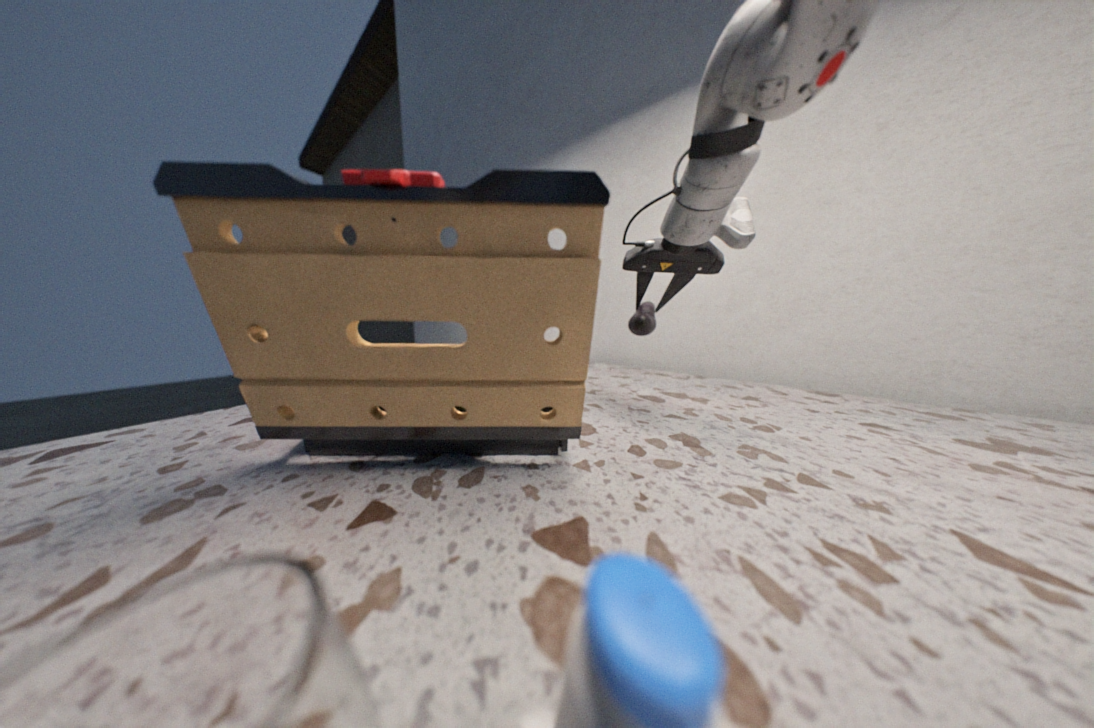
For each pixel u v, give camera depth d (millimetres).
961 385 584
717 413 498
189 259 216
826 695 125
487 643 143
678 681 60
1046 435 416
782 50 179
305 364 252
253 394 263
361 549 200
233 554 195
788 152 708
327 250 223
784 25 181
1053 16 477
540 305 235
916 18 564
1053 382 518
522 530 220
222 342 243
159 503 247
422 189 201
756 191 757
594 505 250
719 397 600
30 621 151
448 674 131
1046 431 431
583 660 80
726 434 407
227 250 222
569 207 215
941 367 597
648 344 1003
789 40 174
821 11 162
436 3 1525
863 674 132
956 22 536
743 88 211
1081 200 481
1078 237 487
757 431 419
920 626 154
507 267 223
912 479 296
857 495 268
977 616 159
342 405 269
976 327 564
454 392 266
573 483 283
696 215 308
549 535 215
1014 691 127
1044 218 504
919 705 122
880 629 152
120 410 2485
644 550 202
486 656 138
